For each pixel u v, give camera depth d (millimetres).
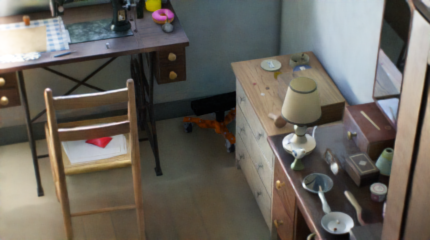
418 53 1658
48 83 4382
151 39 3916
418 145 1743
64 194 3710
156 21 4018
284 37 4524
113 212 4104
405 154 1791
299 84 3214
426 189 1740
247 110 3940
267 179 3792
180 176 4316
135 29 3989
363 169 3107
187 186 4254
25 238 3963
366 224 2937
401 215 1863
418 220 1801
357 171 3100
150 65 3985
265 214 3940
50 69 4245
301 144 3276
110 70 4436
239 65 3997
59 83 4399
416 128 1722
